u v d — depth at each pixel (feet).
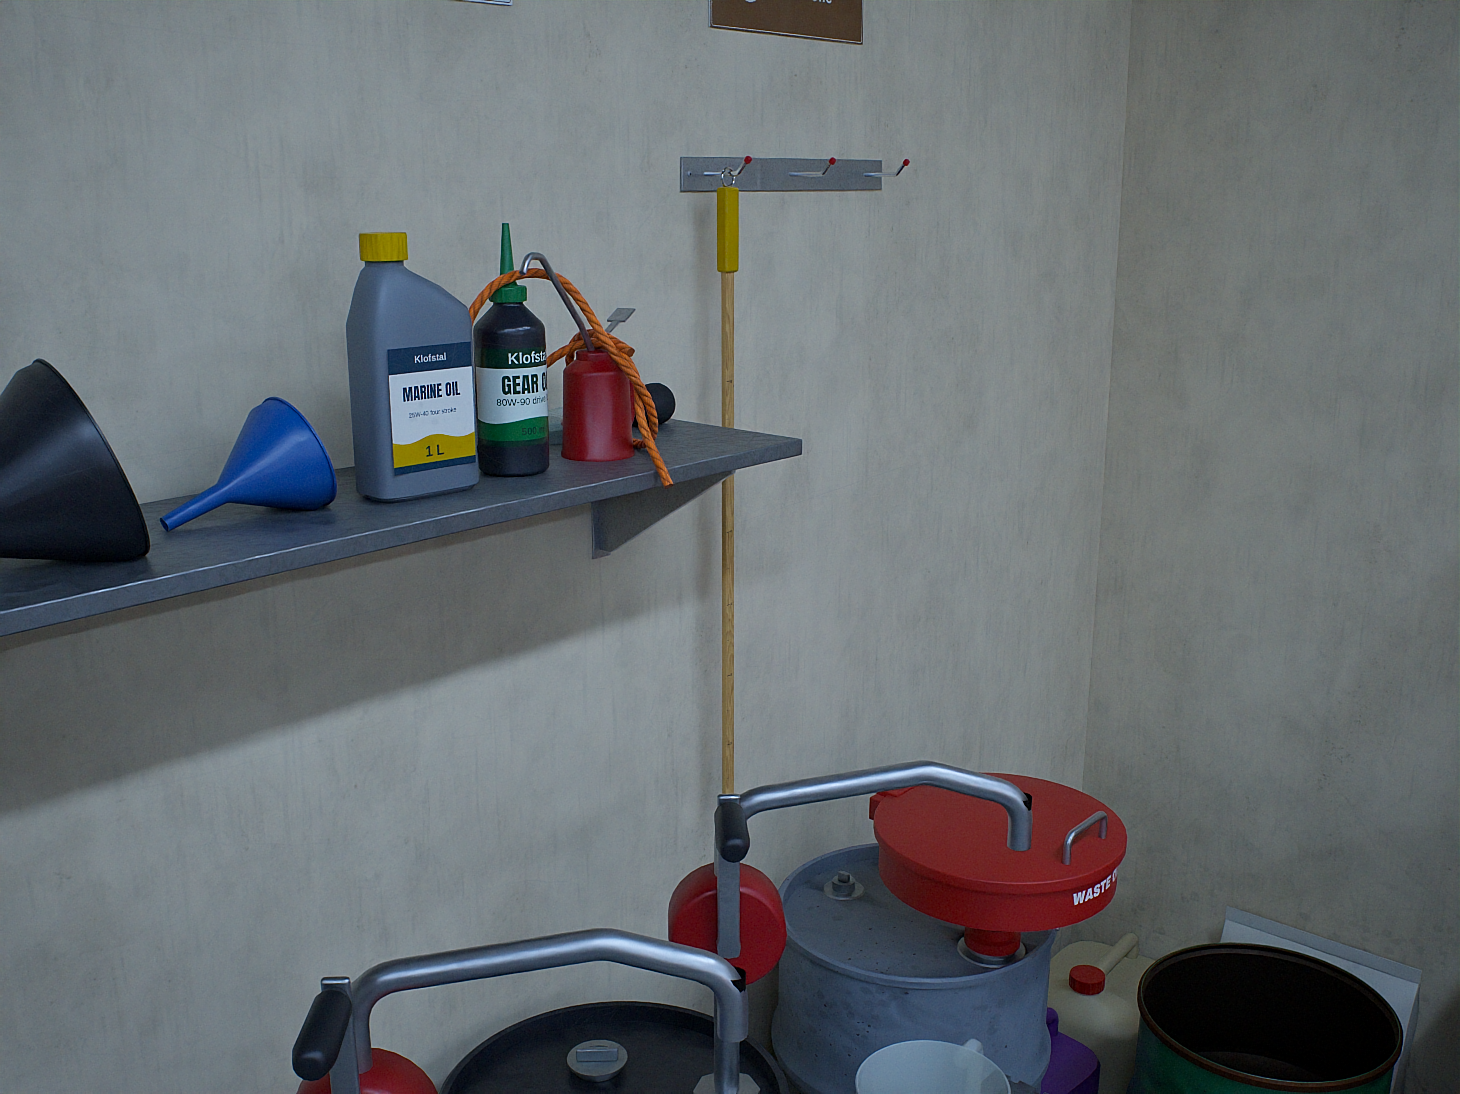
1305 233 7.486
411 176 4.540
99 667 4.026
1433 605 7.400
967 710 7.796
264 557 3.492
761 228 5.851
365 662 4.728
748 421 5.996
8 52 3.553
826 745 6.833
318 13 4.191
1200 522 8.206
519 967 3.551
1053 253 7.669
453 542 4.924
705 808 6.218
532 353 4.308
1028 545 7.999
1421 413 7.261
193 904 4.383
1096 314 8.151
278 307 4.265
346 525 3.779
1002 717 8.112
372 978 3.547
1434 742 7.526
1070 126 7.585
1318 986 7.189
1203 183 7.809
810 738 6.724
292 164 4.216
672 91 5.340
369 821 4.850
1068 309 7.895
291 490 3.833
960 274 7.019
